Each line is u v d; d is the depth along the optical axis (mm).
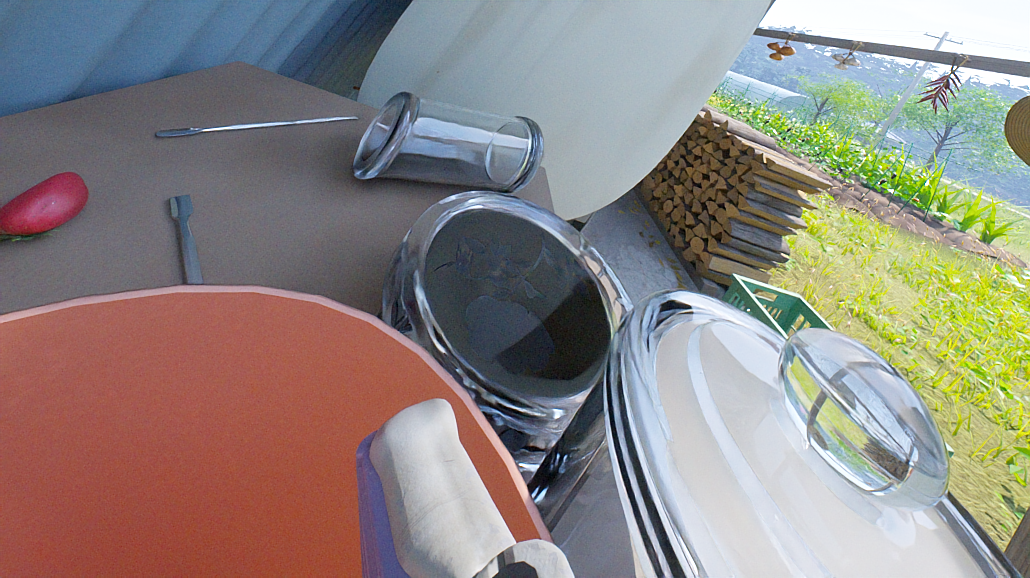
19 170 161
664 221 1717
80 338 59
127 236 153
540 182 354
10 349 55
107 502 63
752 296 1172
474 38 483
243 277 156
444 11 480
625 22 509
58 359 58
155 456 65
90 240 146
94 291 130
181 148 211
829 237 2953
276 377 71
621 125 517
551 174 504
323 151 263
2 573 58
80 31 210
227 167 212
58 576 60
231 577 63
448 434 50
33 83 206
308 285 164
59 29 203
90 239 146
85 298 60
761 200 1459
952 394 1390
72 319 59
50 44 203
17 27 188
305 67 577
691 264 1477
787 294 1287
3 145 169
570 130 504
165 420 66
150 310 64
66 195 140
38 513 59
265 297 72
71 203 140
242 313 71
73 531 61
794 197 1446
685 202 1693
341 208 217
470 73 483
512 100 491
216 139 230
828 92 12576
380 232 211
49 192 138
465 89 482
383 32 847
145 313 64
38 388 57
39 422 58
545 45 493
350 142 288
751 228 1455
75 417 61
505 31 488
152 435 65
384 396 71
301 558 63
